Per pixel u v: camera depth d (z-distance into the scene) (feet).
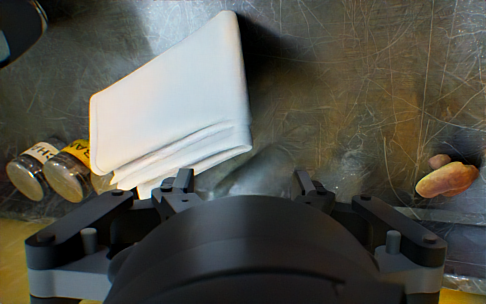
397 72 1.442
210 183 2.129
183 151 1.641
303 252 0.316
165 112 1.636
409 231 0.593
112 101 1.835
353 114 1.595
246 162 1.951
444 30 1.312
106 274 0.492
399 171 1.646
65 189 2.208
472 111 1.409
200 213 0.385
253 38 1.595
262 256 0.299
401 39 1.378
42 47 2.098
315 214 0.407
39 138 2.539
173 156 1.677
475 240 1.544
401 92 1.473
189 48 1.593
